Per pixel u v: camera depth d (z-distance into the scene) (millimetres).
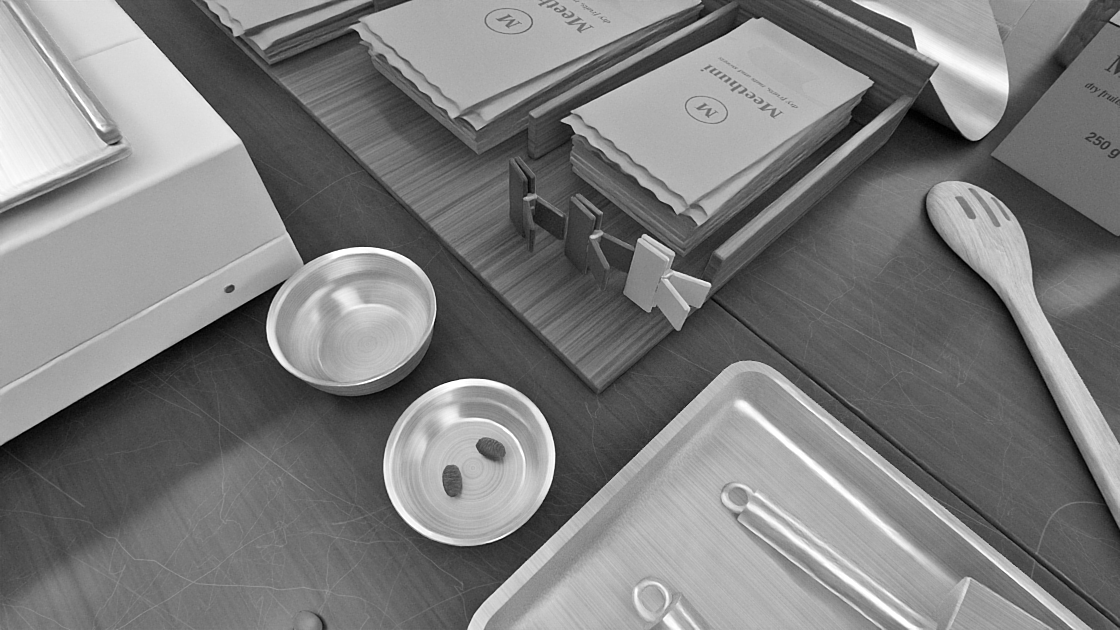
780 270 363
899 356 333
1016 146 420
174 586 248
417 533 266
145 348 286
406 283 323
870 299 354
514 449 289
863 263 370
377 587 252
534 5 441
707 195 329
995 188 417
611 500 256
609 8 446
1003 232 367
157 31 469
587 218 305
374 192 382
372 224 367
